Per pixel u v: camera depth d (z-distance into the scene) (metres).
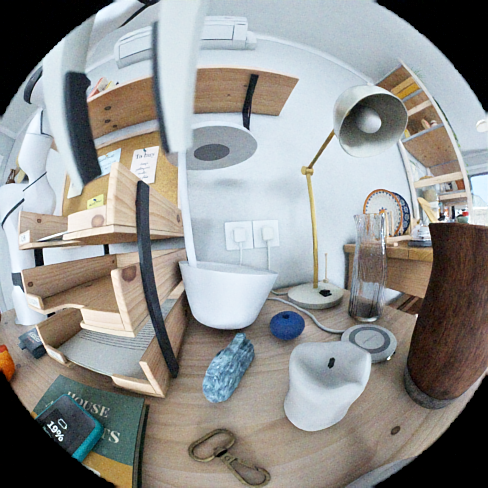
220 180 0.463
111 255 0.346
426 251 0.201
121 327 0.096
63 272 0.160
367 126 0.146
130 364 0.132
